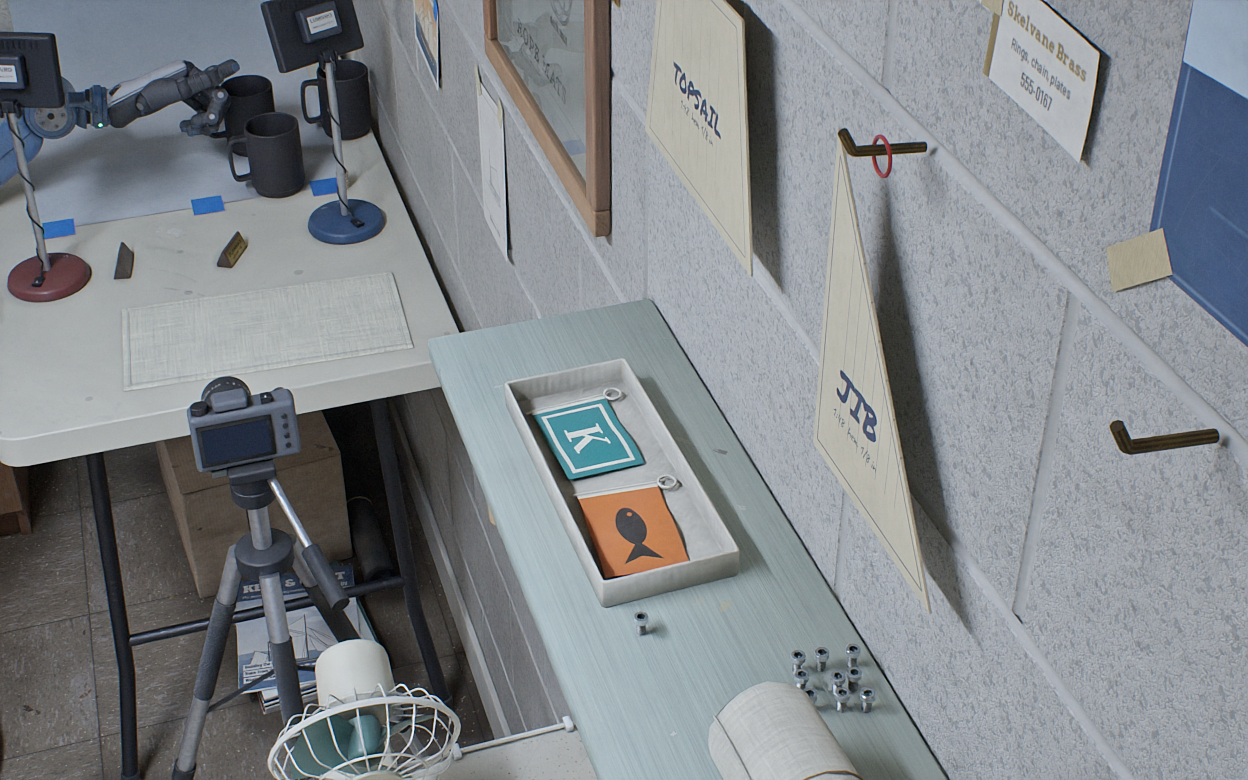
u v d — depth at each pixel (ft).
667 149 3.993
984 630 2.978
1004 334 2.711
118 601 8.115
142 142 9.137
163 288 7.925
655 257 4.552
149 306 7.777
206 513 9.505
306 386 7.285
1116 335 2.396
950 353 2.914
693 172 3.834
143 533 10.310
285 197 8.639
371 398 7.428
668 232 4.395
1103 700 2.609
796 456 3.756
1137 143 2.254
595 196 4.848
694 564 3.630
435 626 9.632
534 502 3.905
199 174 8.836
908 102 2.898
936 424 3.019
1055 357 2.566
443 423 9.005
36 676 9.318
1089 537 2.562
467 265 7.394
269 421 5.927
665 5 3.816
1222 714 2.298
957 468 2.968
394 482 8.255
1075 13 2.344
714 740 3.116
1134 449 2.134
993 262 2.704
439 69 7.209
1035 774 2.884
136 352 7.469
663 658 3.488
